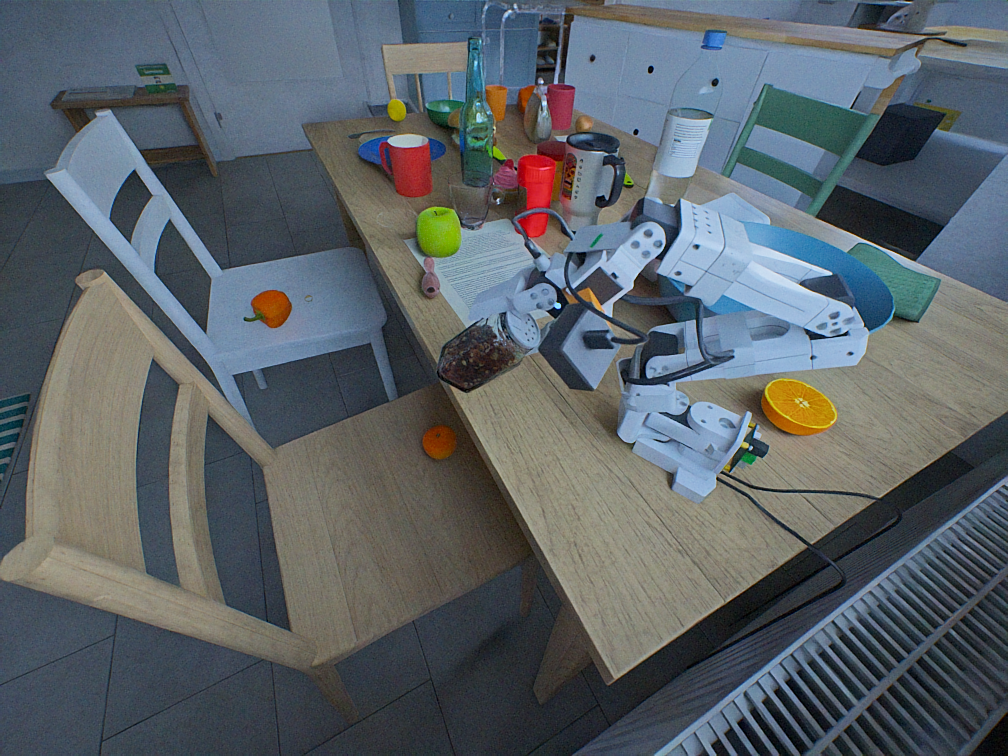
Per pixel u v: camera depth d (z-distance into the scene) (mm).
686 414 391
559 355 252
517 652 936
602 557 359
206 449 1279
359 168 959
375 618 577
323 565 624
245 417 1081
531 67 3106
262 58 2687
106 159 819
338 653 549
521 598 900
